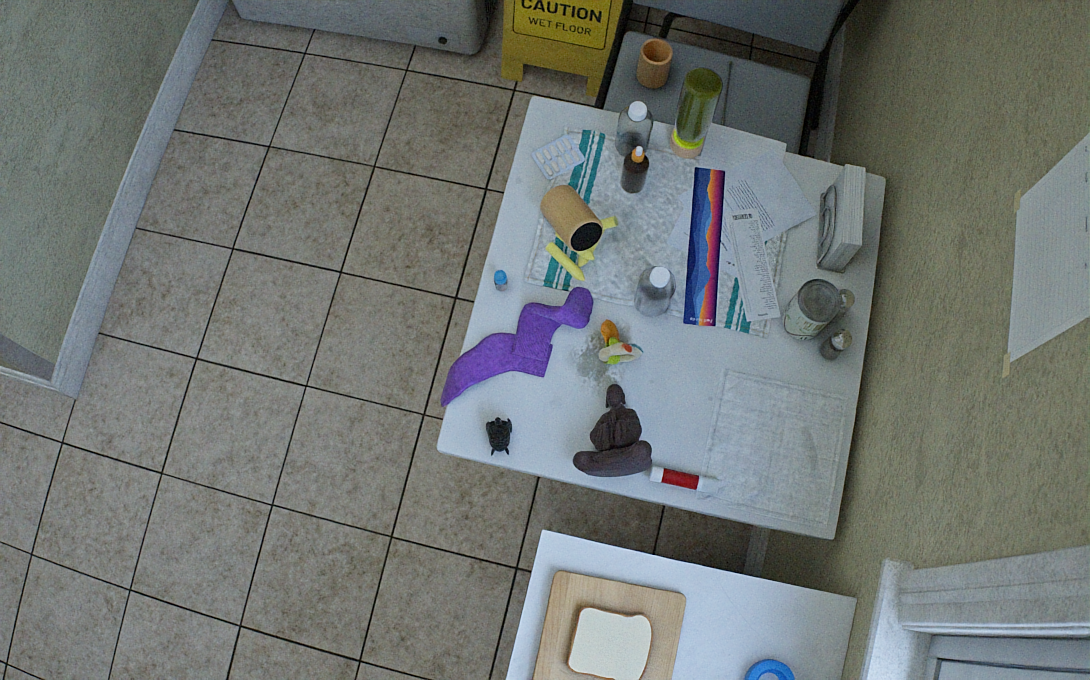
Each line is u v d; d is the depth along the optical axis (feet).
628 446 4.872
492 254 5.366
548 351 5.191
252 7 8.215
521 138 5.550
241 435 7.588
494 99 8.329
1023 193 3.470
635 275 5.310
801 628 4.442
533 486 7.459
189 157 8.240
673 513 7.389
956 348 3.936
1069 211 3.007
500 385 5.174
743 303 5.260
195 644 7.157
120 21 6.944
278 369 7.725
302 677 7.093
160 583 7.282
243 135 8.284
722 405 5.126
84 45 6.538
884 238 5.503
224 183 8.164
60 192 6.781
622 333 5.236
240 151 8.243
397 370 7.710
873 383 5.119
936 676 3.624
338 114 8.317
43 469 7.525
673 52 6.732
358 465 7.516
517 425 5.118
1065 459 2.714
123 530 7.393
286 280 7.921
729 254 5.332
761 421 5.101
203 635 7.176
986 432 3.411
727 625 4.454
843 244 4.942
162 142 8.161
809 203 5.425
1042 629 2.570
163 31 7.686
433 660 7.123
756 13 6.167
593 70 8.044
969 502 3.419
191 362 7.750
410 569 7.304
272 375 7.712
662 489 5.020
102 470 7.521
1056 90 3.252
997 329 3.511
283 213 8.079
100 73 6.886
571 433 5.103
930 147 4.871
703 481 4.941
